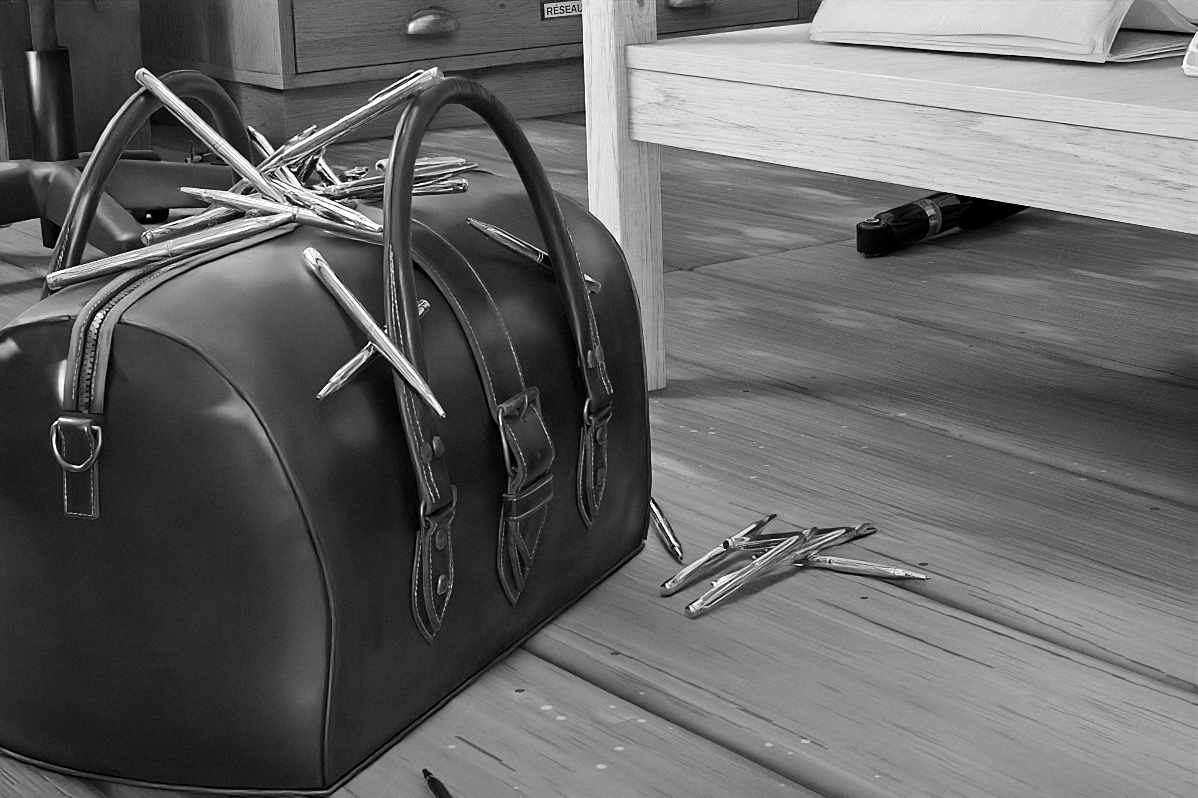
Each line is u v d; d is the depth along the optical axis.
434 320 1.347
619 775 1.262
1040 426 1.898
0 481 1.248
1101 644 1.424
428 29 3.543
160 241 1.388
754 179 3.098
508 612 1.423
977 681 1.373
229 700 1.228
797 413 1.959
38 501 1.235
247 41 3.515
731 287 2.451
